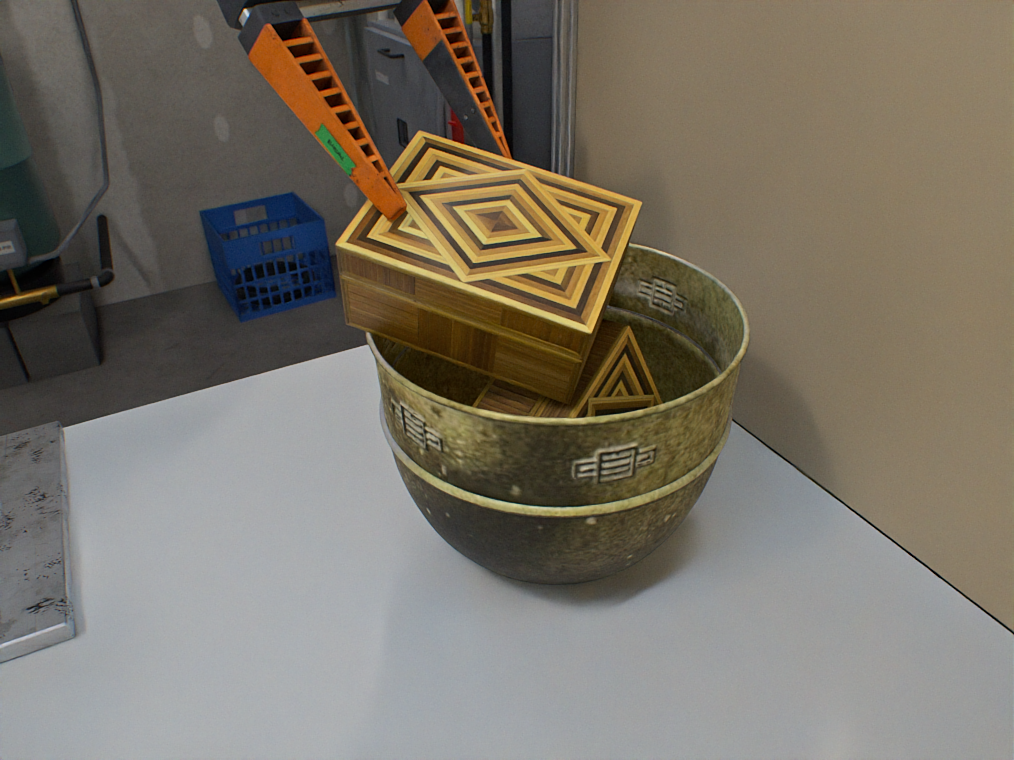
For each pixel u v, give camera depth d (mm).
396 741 446
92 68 2114
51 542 565
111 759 435
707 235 677
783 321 622
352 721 458
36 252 1987
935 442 520
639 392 518
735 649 498
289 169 2581
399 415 452
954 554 530
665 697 469
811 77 528
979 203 444
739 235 640
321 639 510
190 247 2549
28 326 2018
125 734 449
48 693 472
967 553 520
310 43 398
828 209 548
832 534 587
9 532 574
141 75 2222
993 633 502
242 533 597
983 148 432
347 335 2299
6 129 1839
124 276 2490
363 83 2437
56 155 2216
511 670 488
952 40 430
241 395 764
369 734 450
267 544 586
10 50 2030
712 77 615
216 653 500
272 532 597
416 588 548
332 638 511
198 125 2371
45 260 2048
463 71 466
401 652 501
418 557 574
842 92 508
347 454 681
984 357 469
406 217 430
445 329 439
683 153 674
